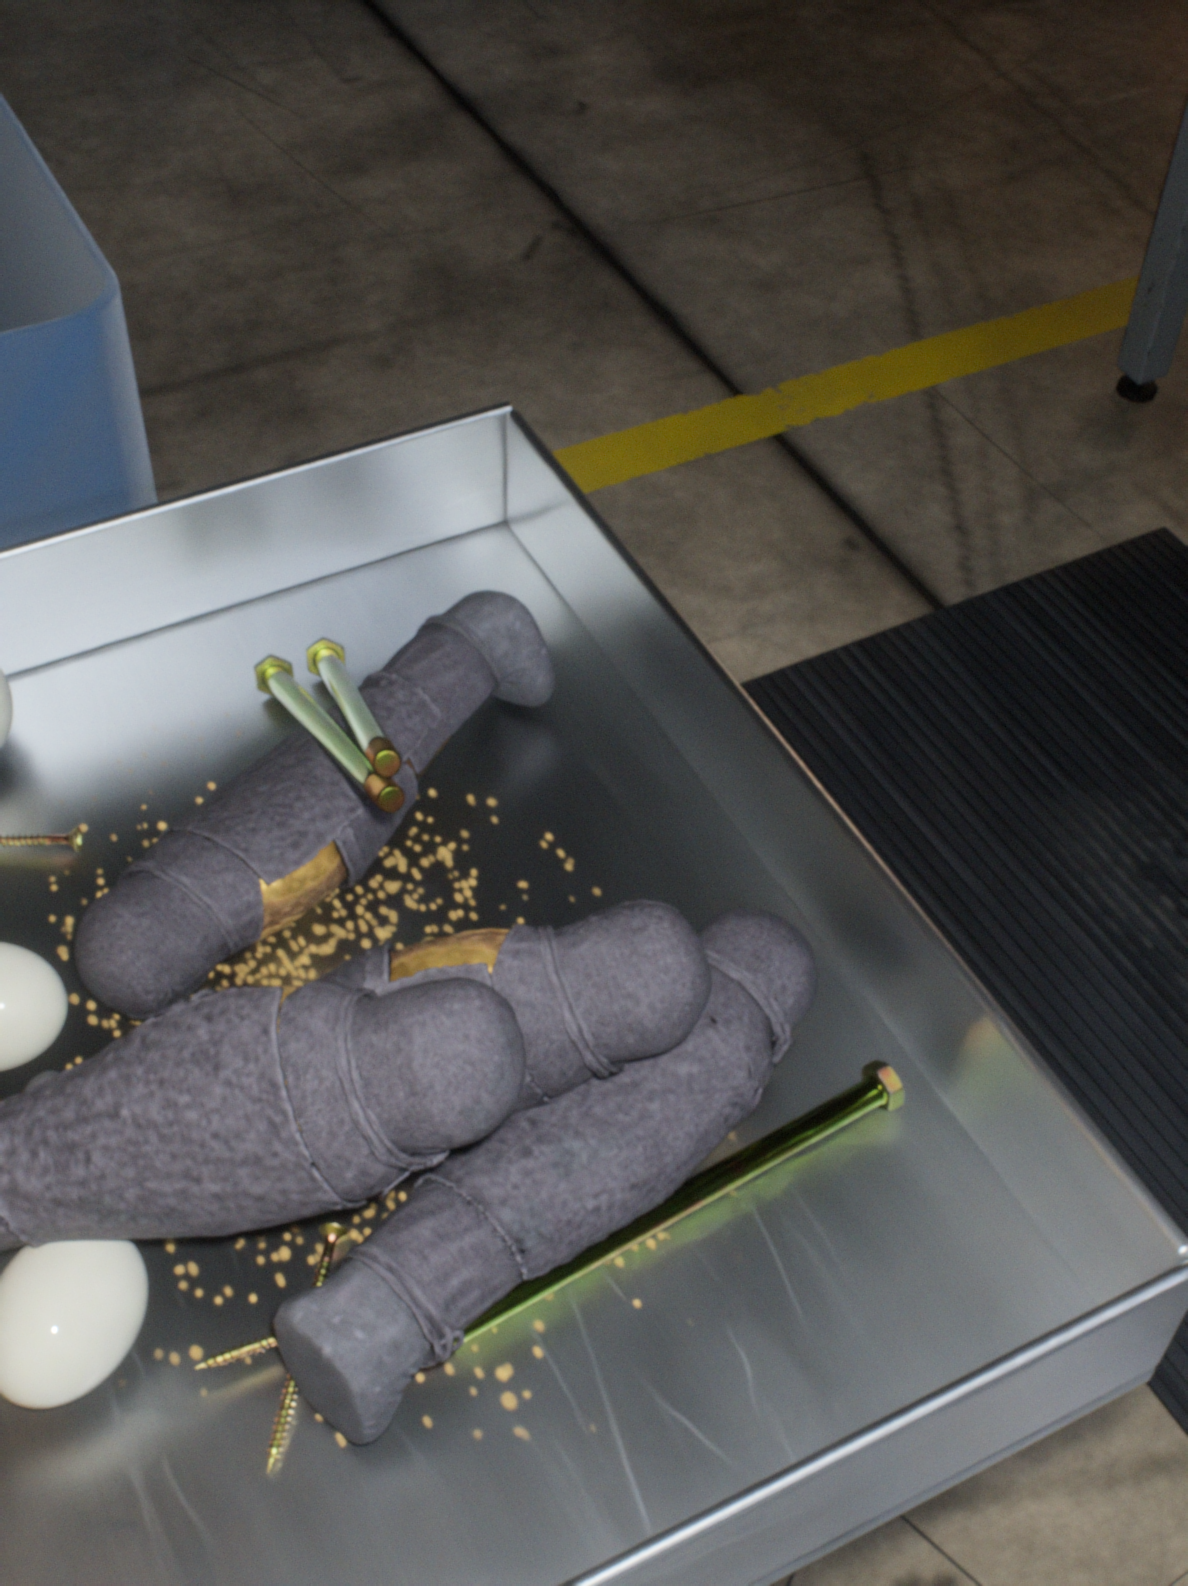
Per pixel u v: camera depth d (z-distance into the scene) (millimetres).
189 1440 550
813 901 671
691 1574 493
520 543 819
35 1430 551
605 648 769
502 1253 547
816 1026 652
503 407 784
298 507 767
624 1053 555
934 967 605
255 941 642
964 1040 603
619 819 714
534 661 724
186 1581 523
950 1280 589
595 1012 545
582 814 715
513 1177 555
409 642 712
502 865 697
